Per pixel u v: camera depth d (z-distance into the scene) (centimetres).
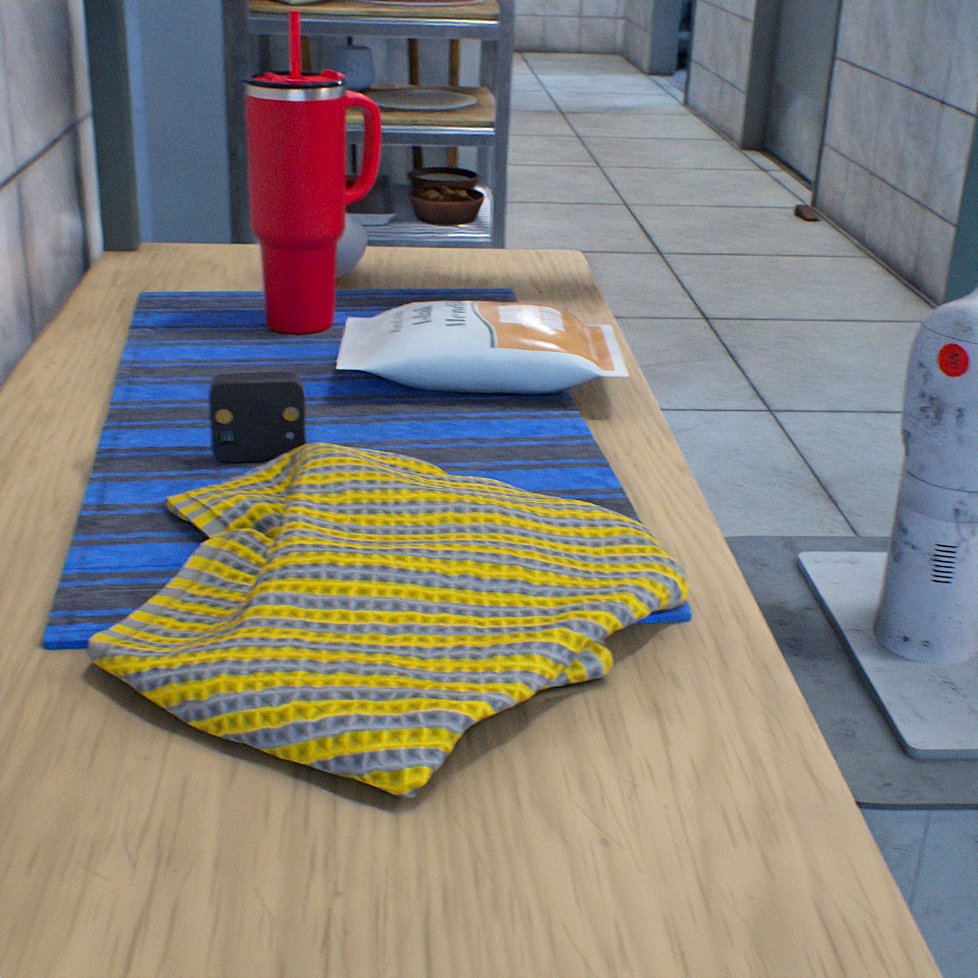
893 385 283.1
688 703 59.1
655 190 452.3
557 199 434.7
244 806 51.6
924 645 122.0
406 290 113.8
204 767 53.7
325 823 50.8
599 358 91.3
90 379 93.3
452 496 68.1
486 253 127.7
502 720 57.4
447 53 319.0
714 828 51.3
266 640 57.4
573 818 51.6
